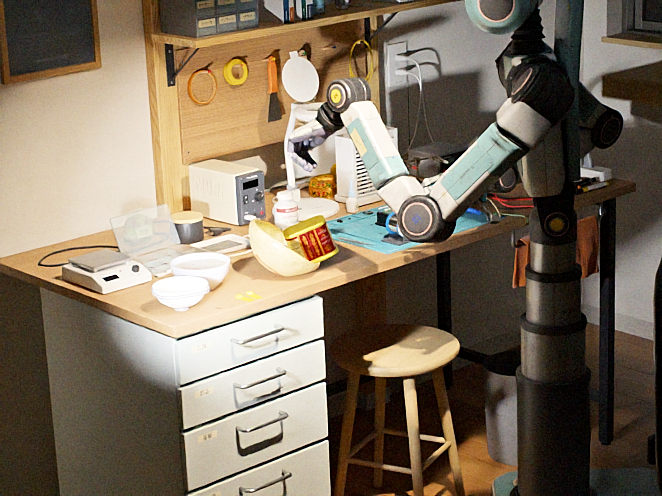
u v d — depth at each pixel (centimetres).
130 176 407.6
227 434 346.4
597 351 515.4
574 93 317.5
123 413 354.2
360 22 443.4
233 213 398.5
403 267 480.6
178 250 381.2
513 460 434.7
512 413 430.2
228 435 346.6
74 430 371.9
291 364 355.2
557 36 338.9
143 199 411.6
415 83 469.5
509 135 317.9
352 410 398.2
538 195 336.2
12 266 374.1
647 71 138.6
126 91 401.9
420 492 392.9
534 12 331.6
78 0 386.4
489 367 442.3
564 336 346.8
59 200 394.6
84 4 387.7
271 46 423.7
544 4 500.9
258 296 345.9
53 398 375.8
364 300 466.5
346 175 411.3
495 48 489.7
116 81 399.3
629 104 509.1
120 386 352.7
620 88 137.0
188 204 416.6
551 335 346.5
